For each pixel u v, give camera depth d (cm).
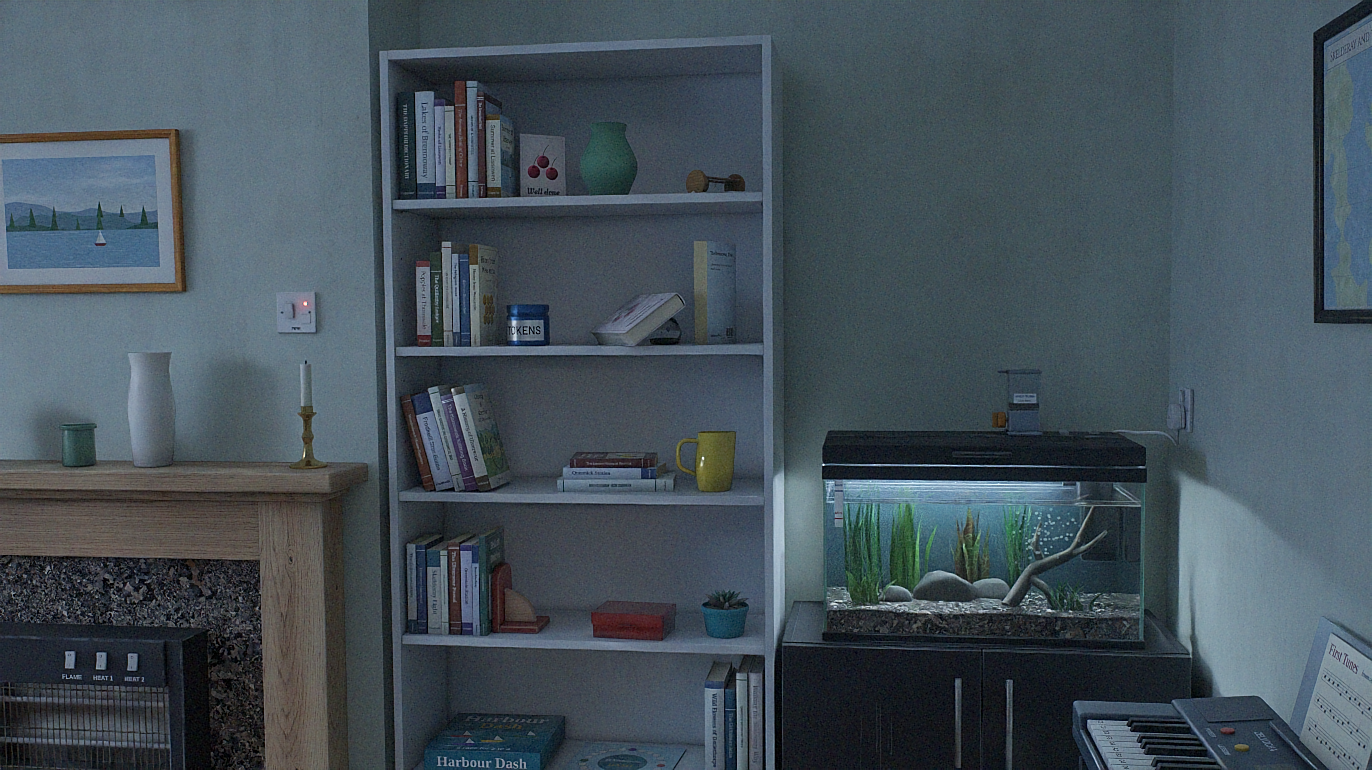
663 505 283.7
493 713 292.4
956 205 274.2
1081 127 269.5
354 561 267.4
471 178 259.4
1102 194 269.6
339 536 265.2
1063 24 268.8
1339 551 170.9
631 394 283.3
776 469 259.2
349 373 265.1
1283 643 194.4
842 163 277.2
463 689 293.1
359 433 265.5
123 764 273.2
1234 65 220.9
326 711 259.5
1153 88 266.9
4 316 275.9
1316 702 166.1
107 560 272.3
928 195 274.9
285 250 265.5
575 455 270.6
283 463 264.6
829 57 276.3
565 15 284.2
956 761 237.0
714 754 258.8
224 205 266.9
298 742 260.8
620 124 260.8
